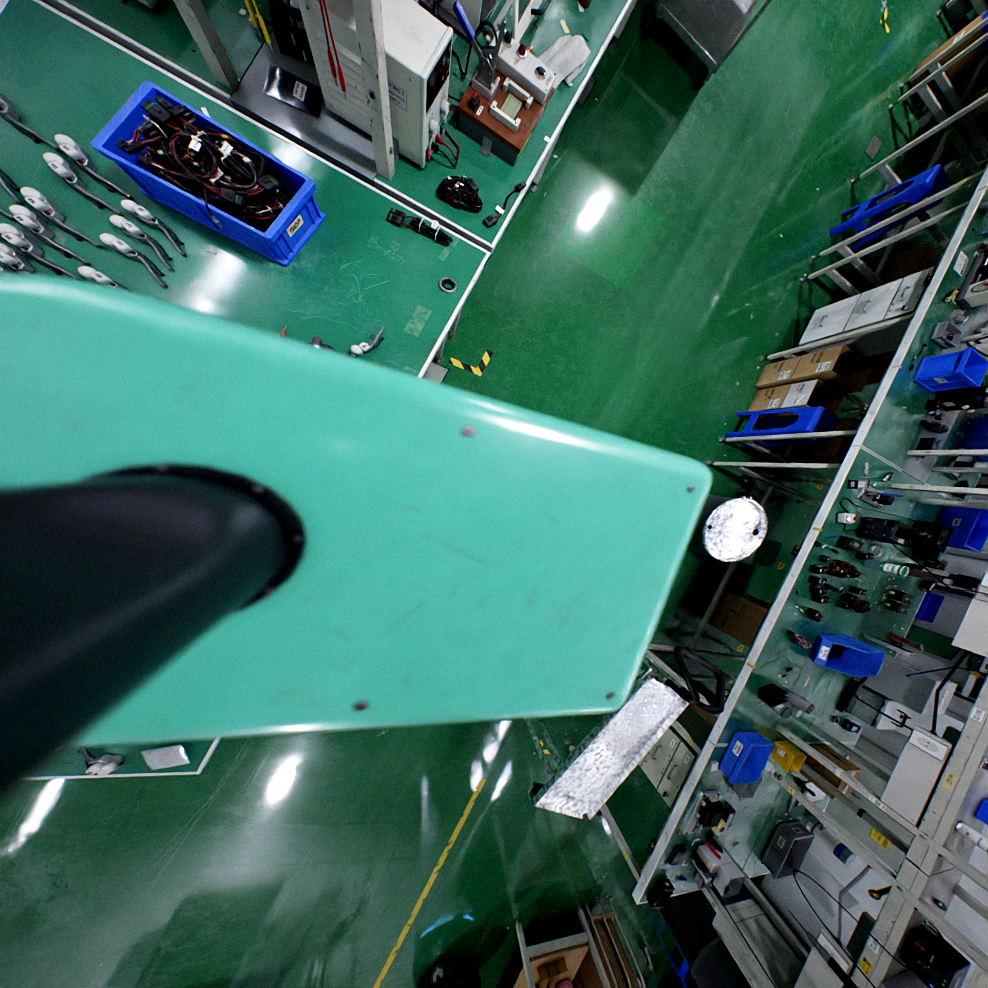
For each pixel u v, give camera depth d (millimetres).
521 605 115
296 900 1724
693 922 2240
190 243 666
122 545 51
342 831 1758
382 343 803
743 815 1570
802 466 1708
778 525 2603
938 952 1024
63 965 1426
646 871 1420
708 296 2090
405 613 102
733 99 1963
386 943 1934
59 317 69
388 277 789
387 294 793
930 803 1124
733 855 1586
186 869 1535
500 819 2087
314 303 748
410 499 98
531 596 116
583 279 1800
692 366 2121
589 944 2225
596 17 869
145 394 75
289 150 698
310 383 86
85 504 54
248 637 89
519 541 111
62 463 72
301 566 91
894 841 1304
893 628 1807
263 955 1705
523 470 108
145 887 1489
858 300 1884
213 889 1584
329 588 94
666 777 1566
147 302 77
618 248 1844
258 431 83
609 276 1848
